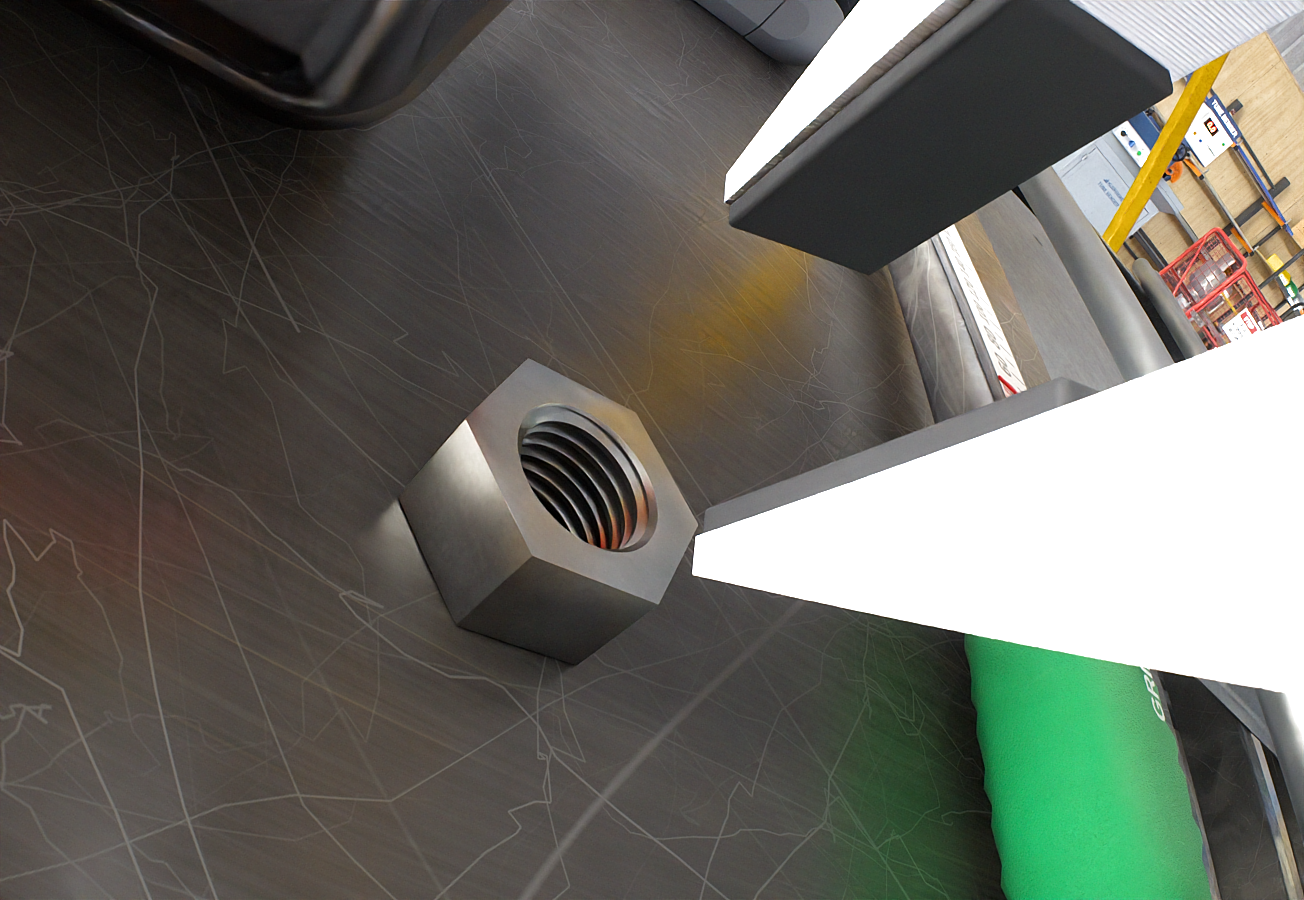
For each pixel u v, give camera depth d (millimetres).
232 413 105
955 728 173
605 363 163
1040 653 160
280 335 116
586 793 108
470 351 141
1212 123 4906
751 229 70
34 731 69
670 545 118
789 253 256
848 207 66
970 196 62
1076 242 769
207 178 122
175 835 73
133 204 110
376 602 104
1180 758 256
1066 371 742
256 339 113
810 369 220
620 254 190
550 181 189
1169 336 1452
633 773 115
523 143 191
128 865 69
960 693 182
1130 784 135
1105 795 135
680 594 141
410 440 122
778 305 229
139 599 84
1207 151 5036
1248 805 829
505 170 179
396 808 91
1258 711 942
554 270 170
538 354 152
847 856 132
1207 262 5089
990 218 919
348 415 117
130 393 96
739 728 133
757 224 70
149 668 81
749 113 314
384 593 106
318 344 120
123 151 113
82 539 83
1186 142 4889
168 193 115
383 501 113
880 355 258
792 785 133
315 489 107
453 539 109
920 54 50
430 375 132
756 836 122
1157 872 123
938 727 169
